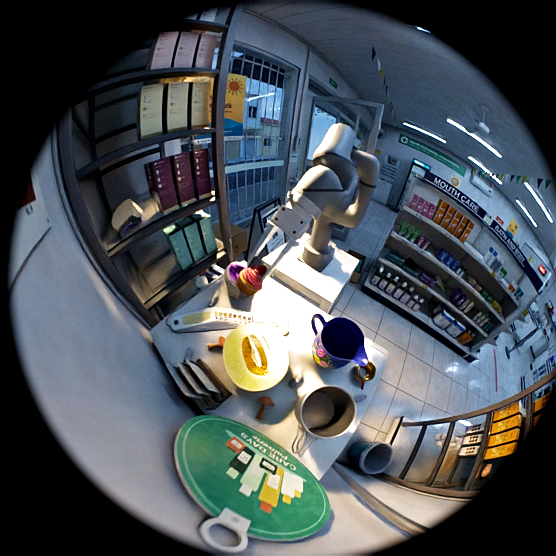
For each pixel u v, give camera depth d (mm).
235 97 705
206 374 288
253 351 314
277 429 252
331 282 640
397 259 1337
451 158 2285
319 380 340
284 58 517
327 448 222
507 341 1137
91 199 223
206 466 81
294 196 285
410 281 1598
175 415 172
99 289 187
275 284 537
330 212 321
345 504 97
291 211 302
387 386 1020
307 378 342
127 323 266
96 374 68
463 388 848
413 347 1271
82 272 129
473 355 992
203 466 79
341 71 926
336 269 698
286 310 470
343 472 226
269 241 1530
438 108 753
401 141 3074
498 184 1275
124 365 145
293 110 1192
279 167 1834
